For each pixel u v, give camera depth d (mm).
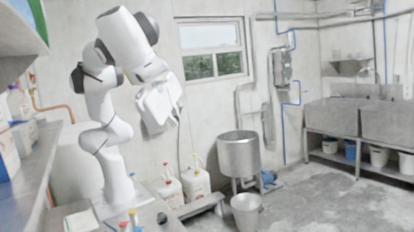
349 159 3035
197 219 2527
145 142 2457
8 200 329
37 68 1890
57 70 1979
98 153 1128
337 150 3376
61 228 1026
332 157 3173
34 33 641
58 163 1343
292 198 2684
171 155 2618
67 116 2073
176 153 2645
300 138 3619
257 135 2538
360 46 3007
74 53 2030
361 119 2633
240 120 2892
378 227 1964
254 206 2368
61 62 1986
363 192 2554
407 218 2017
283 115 3379
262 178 2858
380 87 2848
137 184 1389
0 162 394
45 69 1925
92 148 1114
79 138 1100
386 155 2630
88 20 2045
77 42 2029
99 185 1451
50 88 1969
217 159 2926
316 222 2224
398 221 1993
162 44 2410
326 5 3281
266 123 3091
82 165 1380
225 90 2850
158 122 562
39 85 1918
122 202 1193
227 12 2724
